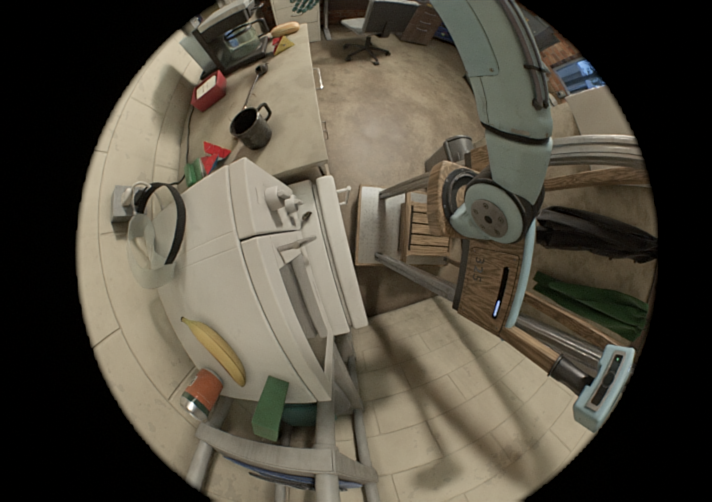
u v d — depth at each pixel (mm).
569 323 206
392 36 915
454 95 1191
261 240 194
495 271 314
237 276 183
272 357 209
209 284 177
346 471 127
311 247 447
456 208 303
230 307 187
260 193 207
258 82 269
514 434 184
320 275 462
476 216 228
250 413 326
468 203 231
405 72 1080
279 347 209
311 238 325
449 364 717
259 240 188
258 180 203
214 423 143
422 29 667
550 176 442
